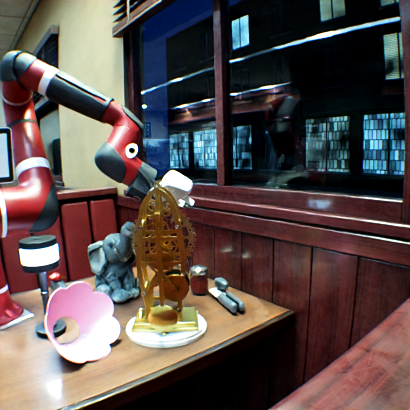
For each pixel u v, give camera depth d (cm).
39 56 292.2
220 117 118.9
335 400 18.6
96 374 70.6
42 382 66.4
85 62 206.6
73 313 85.6
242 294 114.2
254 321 94.7
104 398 62.8
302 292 96.3
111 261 109.0
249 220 108.6
